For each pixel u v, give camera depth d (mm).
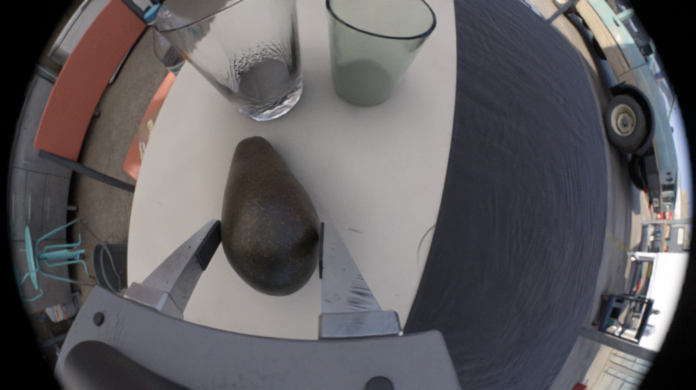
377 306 74
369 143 177
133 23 191
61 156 150
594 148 215
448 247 177
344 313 69
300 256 109
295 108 174
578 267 195
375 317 67
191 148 165
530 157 192
